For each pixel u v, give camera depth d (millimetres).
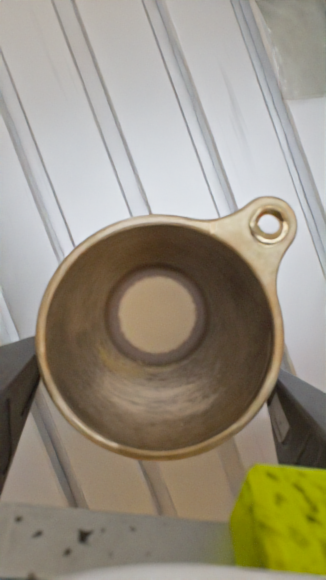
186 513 187
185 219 110
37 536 53
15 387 94
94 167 177
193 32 176
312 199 188
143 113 177
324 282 185
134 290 180
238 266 128
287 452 108
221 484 187
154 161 178
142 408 146
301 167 187
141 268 179
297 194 183
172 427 132
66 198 177
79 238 178
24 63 173
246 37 189
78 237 178
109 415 131
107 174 177
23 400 106
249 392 124
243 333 147
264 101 179
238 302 150
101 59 175
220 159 180
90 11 174
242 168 180
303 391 116
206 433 122
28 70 174
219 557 54
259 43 183
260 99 179
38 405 193
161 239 145
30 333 179
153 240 146
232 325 159
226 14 177
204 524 58
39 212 177
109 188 178
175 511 187
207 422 128
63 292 124
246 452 187
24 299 178
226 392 138
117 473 184
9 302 178
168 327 181
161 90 177
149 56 176
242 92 179
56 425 182
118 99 176
